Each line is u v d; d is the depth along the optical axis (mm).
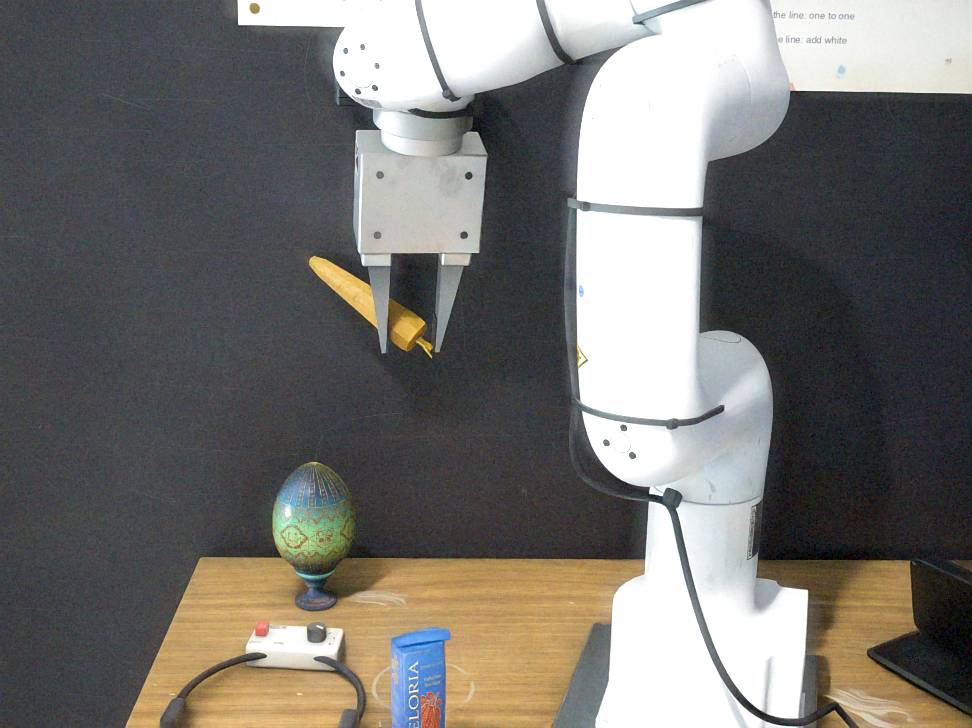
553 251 1115
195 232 1101
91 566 1191
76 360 1132
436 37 824
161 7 1046
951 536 1208
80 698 1232
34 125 1071
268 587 1122
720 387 787
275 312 1124
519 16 802
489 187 1097
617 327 733
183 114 1072
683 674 858
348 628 1053
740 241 1117
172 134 1076
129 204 1093
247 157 1084
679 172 700
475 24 807
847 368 1155
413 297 1124
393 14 841
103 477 1165
